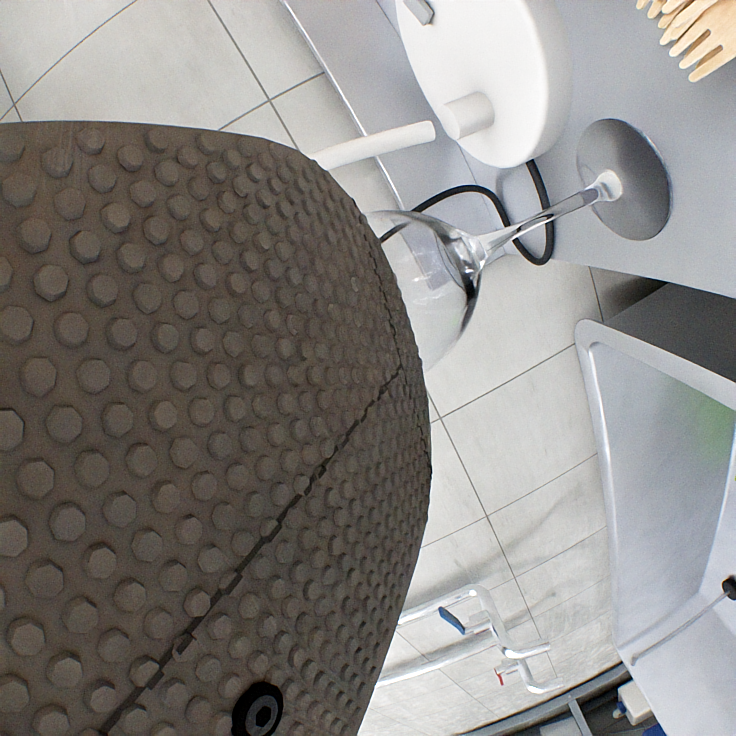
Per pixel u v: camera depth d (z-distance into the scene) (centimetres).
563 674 84.1
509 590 59.4
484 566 55.5
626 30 9.2
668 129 10.7
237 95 29.0
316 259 6.0
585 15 10.3
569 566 59.2
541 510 51.9
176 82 27.7
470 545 53.0
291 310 5.2
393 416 8.1
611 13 9.1
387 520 6.9
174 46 26.1
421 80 24.9
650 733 67.7
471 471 47.3
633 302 40.5
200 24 25.5
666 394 39.0
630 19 8.6
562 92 14.5
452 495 48.6
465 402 43.3
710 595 61.1
